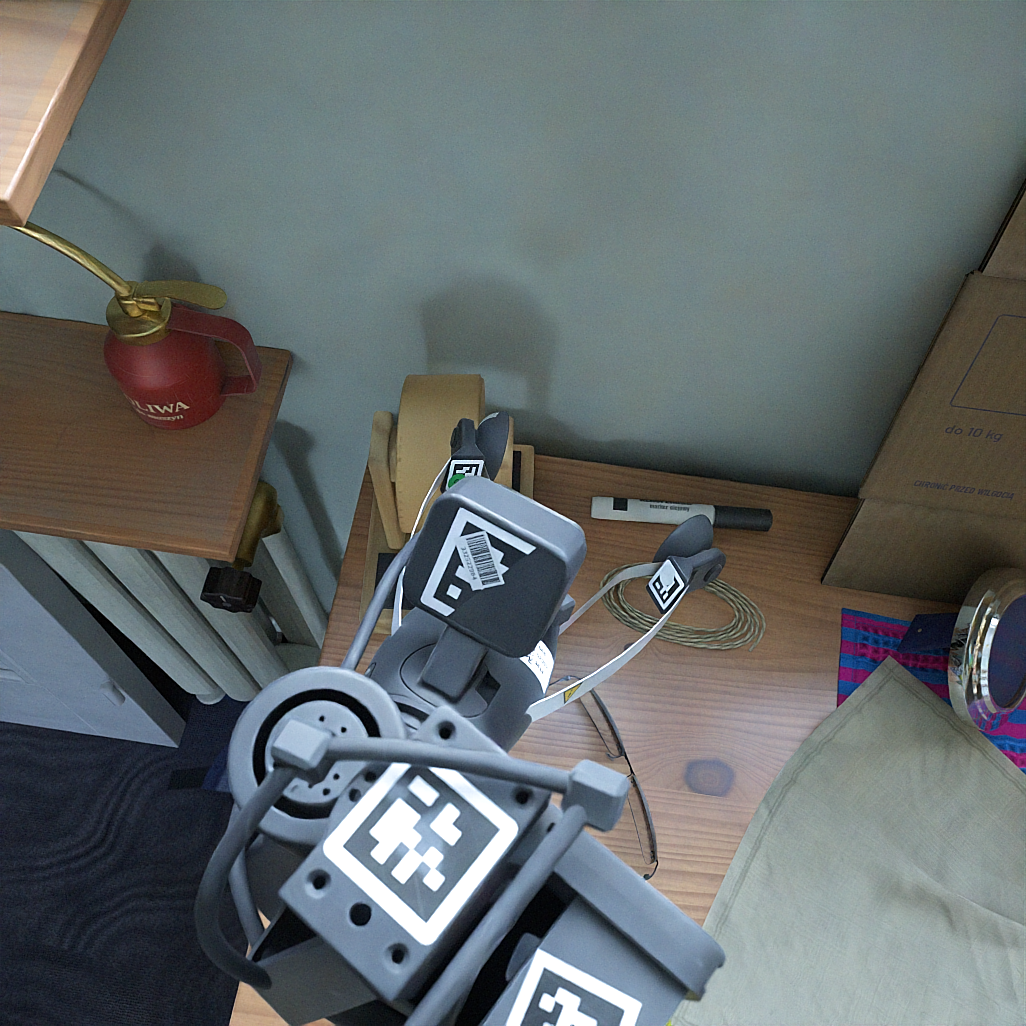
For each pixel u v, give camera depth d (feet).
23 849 4.414
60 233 2.117
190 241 2.074
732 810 2.147
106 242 2.120
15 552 2.988
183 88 1.700
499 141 1.700
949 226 1.724
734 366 2.184
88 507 2.194
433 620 1.236
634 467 2.664
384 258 2.028
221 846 0.691
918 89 1.488
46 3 1.328
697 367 2.208
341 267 2.076
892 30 1.408
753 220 1.778
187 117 1.759
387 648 1.204
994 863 2.095
